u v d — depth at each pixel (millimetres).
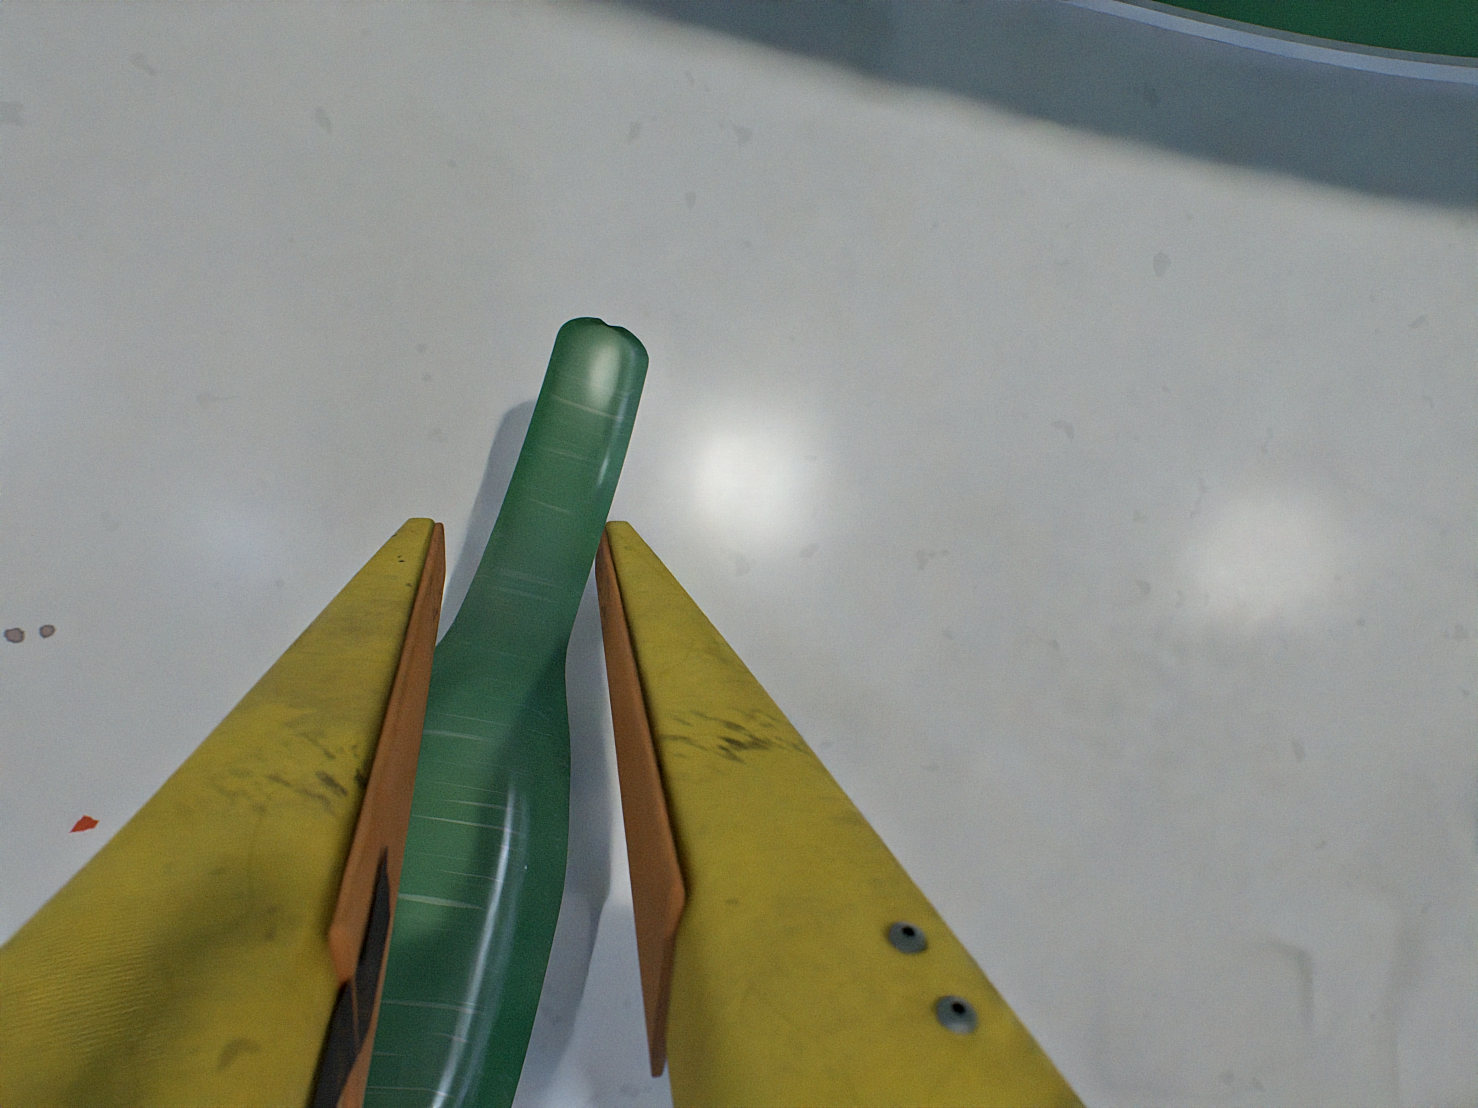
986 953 175
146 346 147
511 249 159
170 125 149
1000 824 176
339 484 152
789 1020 58
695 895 69
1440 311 200
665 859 72
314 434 152
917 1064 55
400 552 120
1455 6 185
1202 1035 184
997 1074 55
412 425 155
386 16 156
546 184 161
